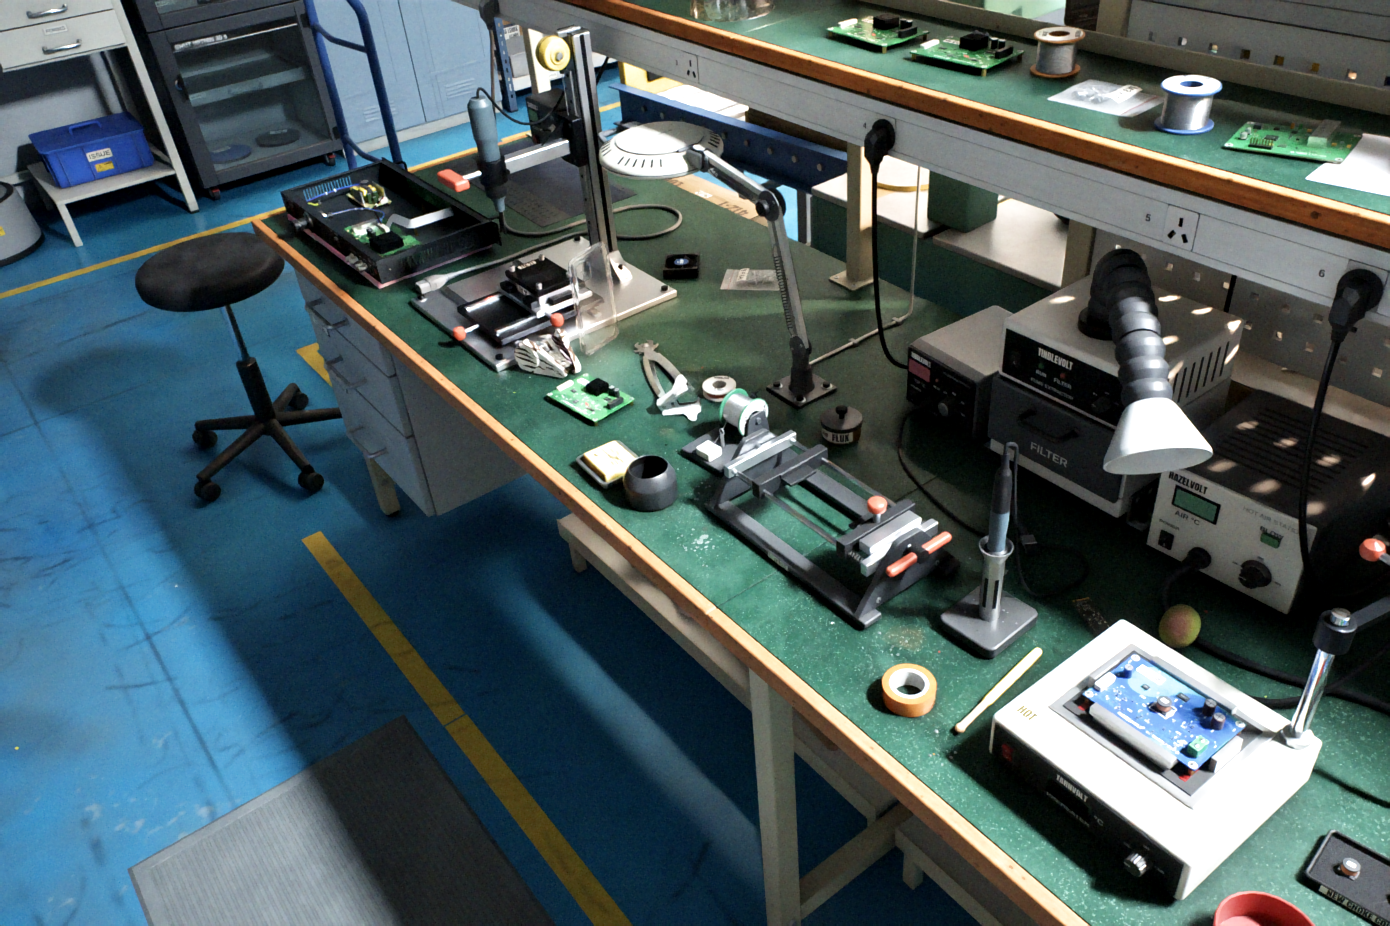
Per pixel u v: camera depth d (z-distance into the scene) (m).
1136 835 0.916
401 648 2.334
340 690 2.252
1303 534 1.081
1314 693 0.924
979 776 1.034
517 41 5.179
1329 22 1.140
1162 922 0.909
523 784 2.029
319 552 2.611
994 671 1.135
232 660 2.346
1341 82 1.103
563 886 1.856
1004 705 1.099
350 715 2.196
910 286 1.879
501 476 2.290
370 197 2.197
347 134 3.029
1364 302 0.939
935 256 1.802
